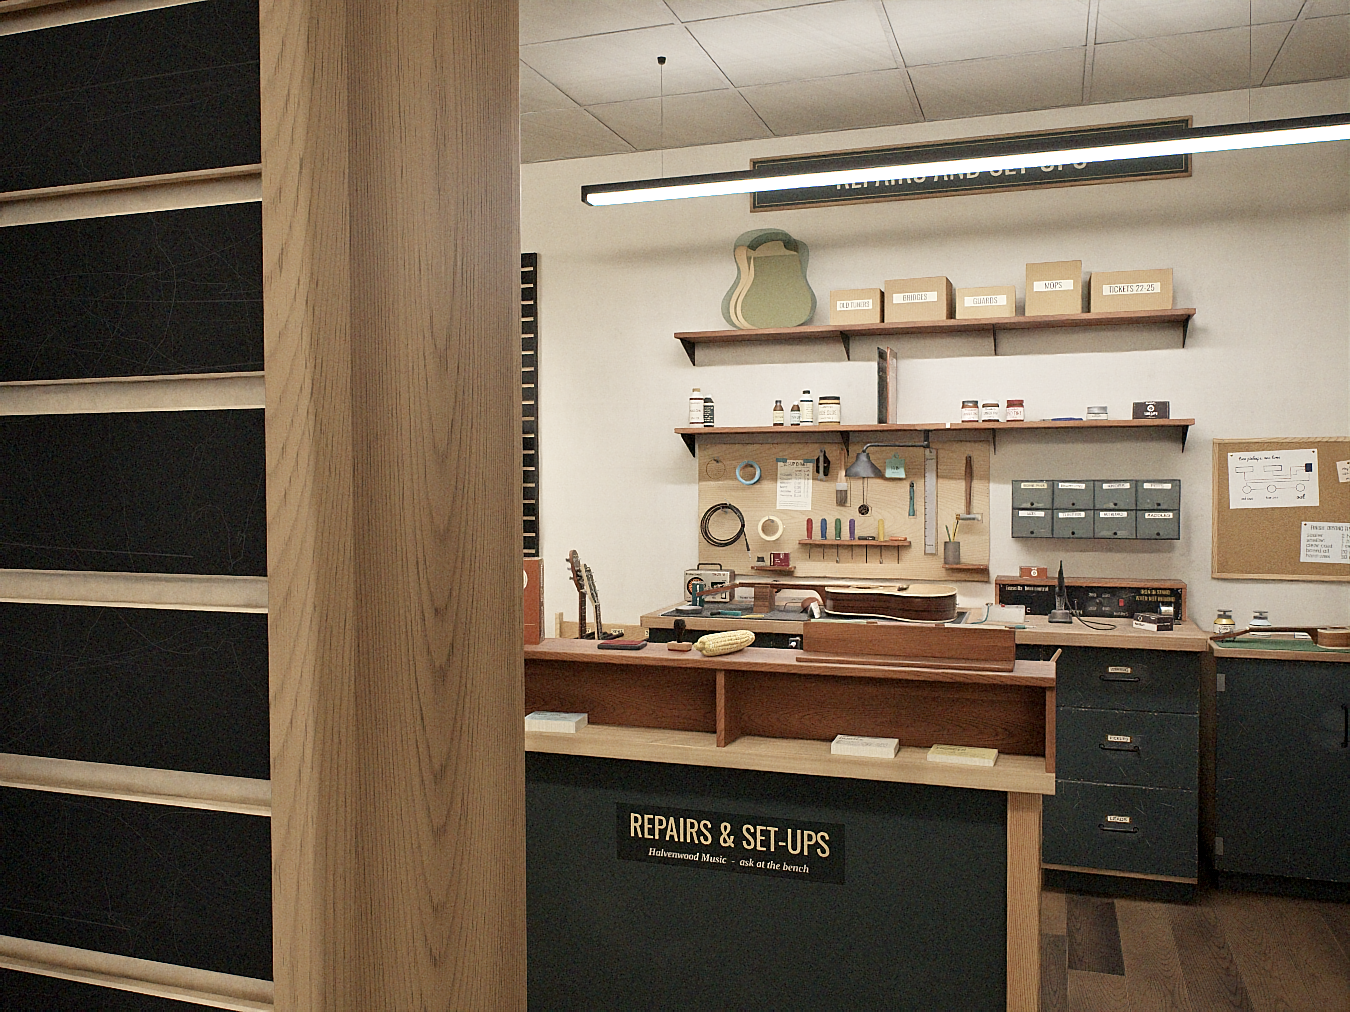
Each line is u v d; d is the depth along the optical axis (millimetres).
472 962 509
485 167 516
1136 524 4145
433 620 475
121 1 443
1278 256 4109
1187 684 3699
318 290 400
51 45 437
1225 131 3223
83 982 445
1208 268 4186
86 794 442
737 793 2411
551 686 2641
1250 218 4136
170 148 420
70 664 443
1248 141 3212
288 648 403
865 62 3859
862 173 3565
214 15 412
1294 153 4083
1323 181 4056
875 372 4597
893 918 2309
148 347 426
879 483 4588
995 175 4409
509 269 540
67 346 439
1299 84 4072
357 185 422
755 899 2404
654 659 2403
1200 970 3255
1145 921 3612
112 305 431
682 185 3763
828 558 4666
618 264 4949
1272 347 4124
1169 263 4228
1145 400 4269
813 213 4661
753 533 4767
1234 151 4147
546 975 2572
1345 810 3710
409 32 455
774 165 4695
